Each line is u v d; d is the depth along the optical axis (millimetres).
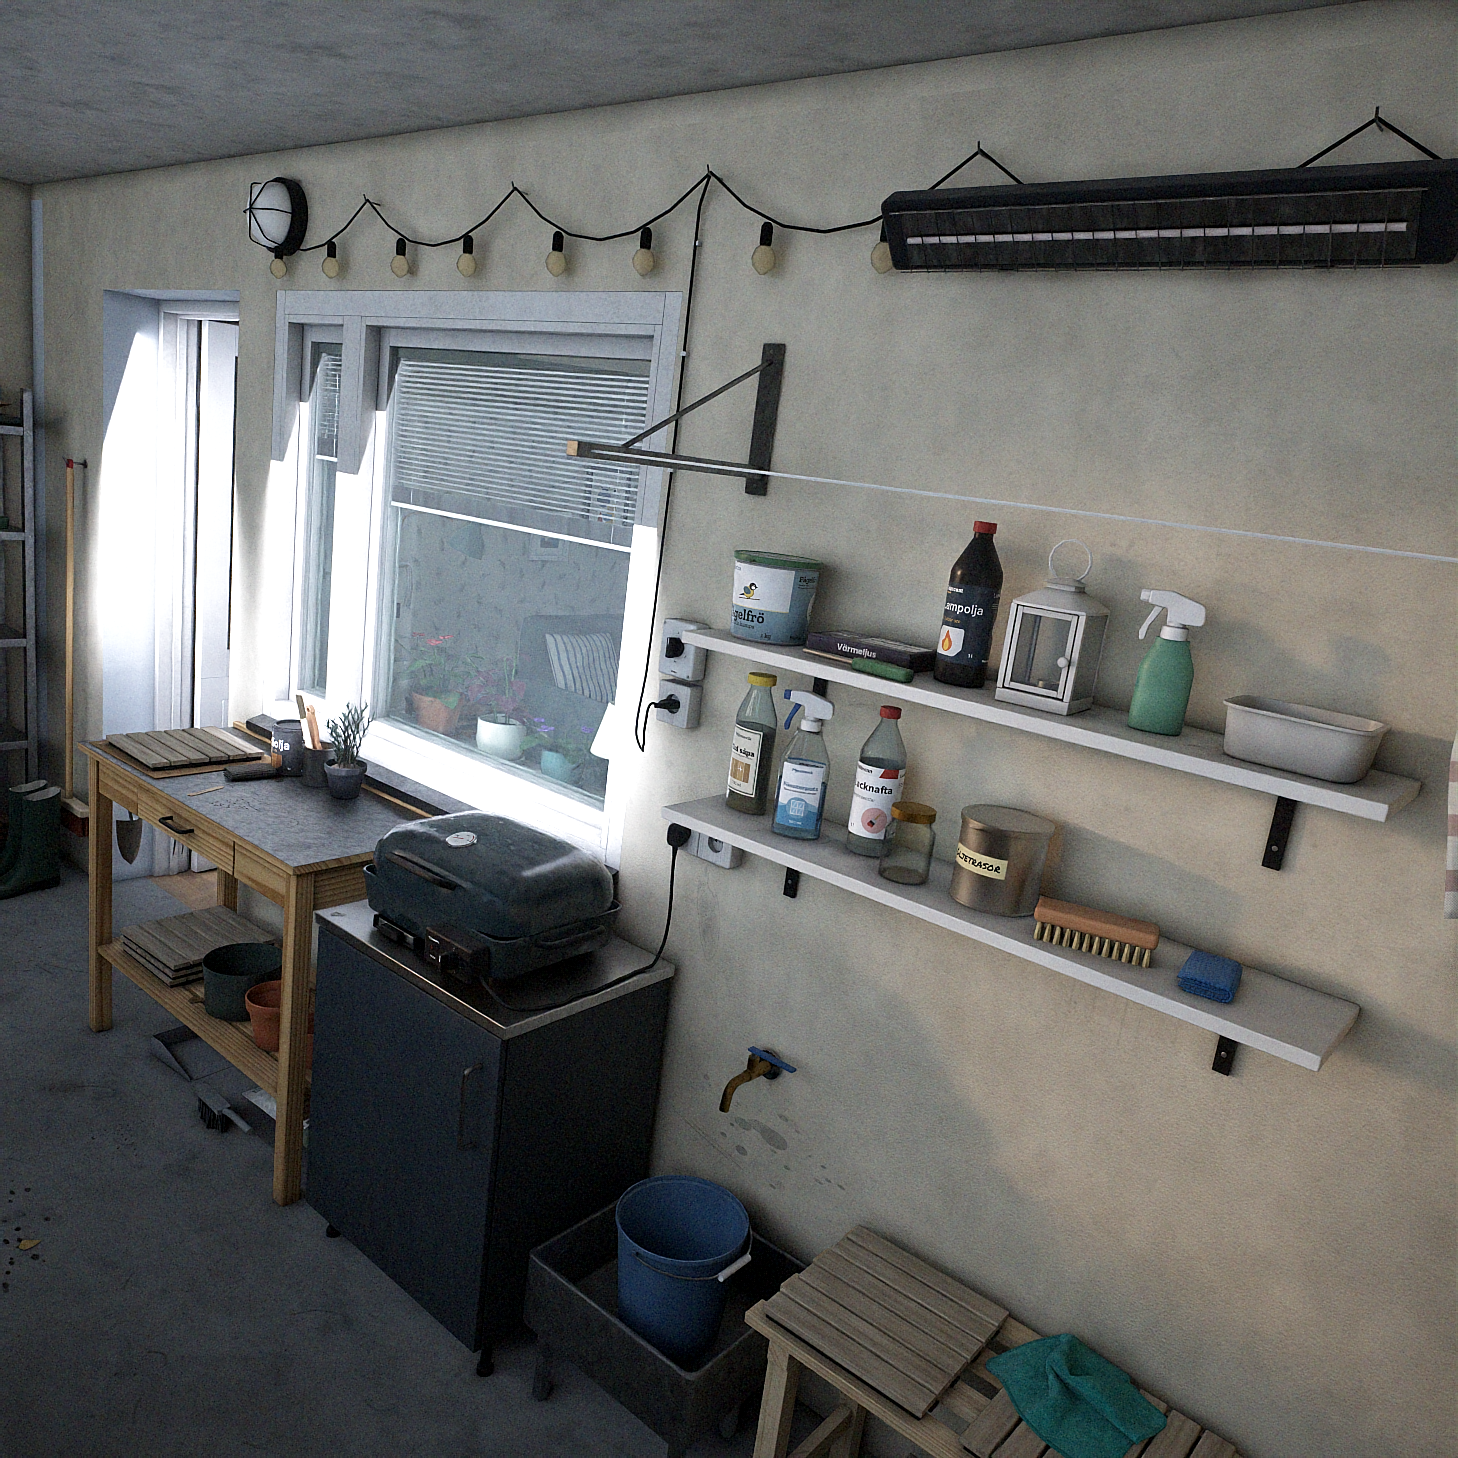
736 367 2120
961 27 1668
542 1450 2075
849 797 2050
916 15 1647
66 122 3001
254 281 3155
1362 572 1496
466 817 2369
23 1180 2602
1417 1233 1529
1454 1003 1476
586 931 2231
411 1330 2313
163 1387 2105
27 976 3495
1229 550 1599
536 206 2417
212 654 4256
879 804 1872
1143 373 1650
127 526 3986
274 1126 2917
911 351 1885
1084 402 1709
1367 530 1488
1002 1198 1928
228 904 3456
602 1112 2279
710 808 2057
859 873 1812
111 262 3695
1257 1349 1680
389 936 2265
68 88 2655
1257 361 1553
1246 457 1573
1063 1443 1625
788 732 2123
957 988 1945
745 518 2140
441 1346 2282
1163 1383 1777
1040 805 1816
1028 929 1665
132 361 3871
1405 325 1439
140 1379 2115
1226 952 1654
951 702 1643
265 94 2493
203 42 2189
